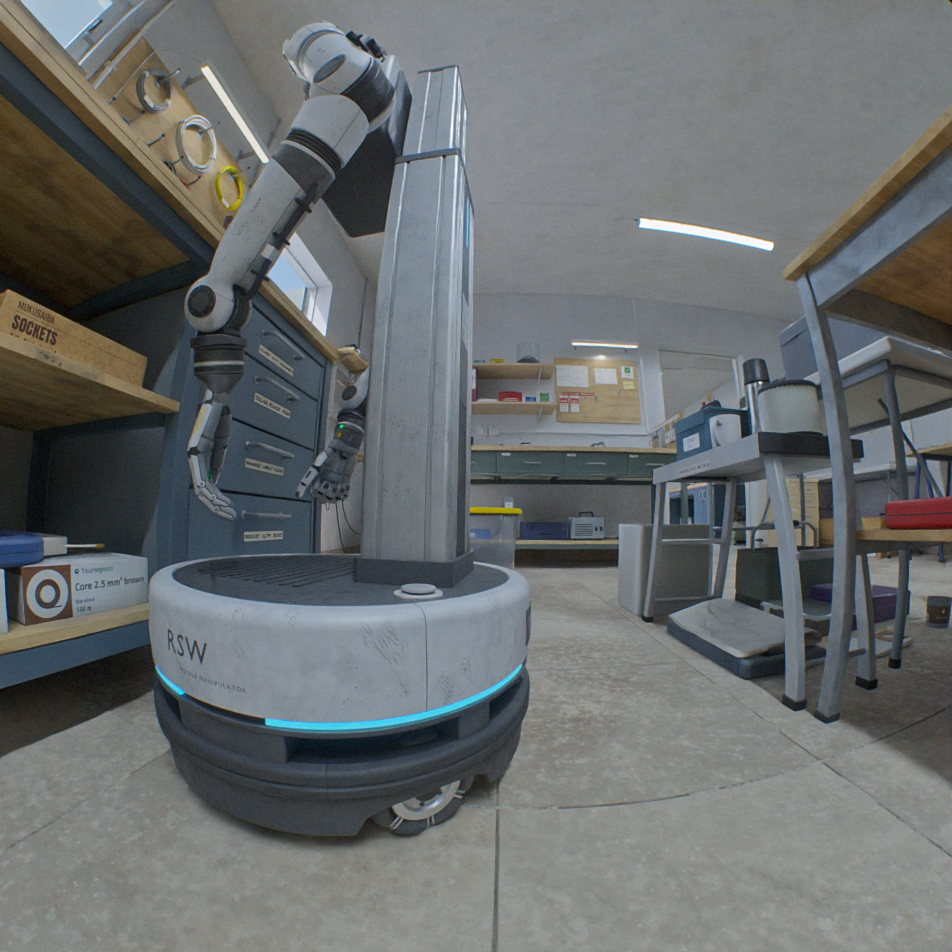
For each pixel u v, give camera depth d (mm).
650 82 1200
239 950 135
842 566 418
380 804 268
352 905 203
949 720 257
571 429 3274
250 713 252
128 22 437
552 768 422
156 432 611
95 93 218
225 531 713
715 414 897
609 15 887
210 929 144
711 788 330
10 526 572
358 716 268
